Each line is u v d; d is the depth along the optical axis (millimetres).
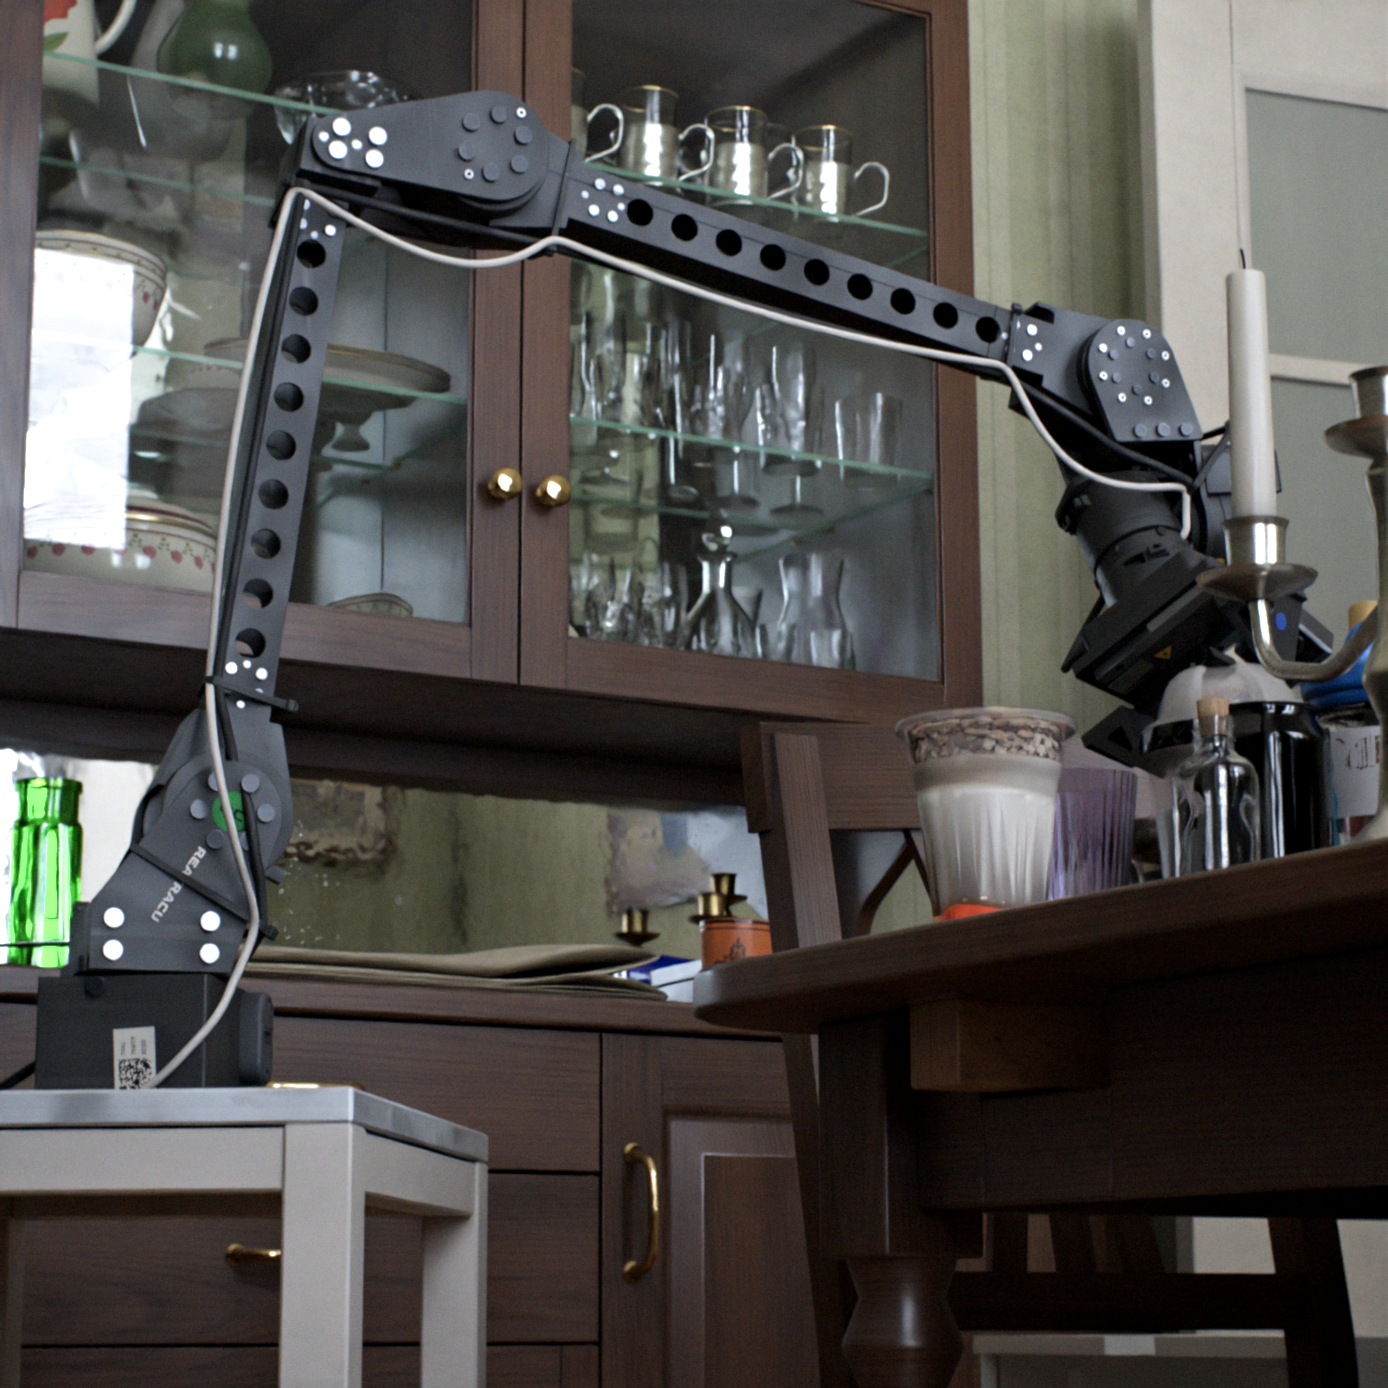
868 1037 1673
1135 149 4157
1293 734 1572
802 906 1970
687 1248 3011
